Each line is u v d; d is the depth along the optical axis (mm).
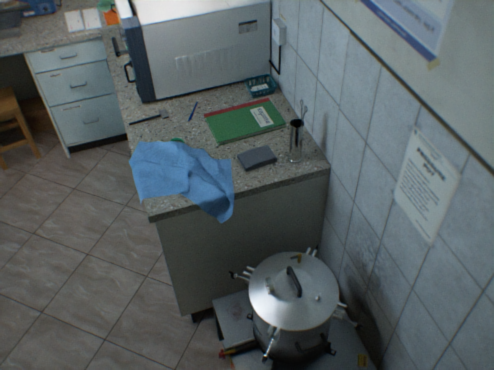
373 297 1850
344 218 1924
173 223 1847
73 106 3073
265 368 1907
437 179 1237
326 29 1647
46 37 2736
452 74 1100
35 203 3062
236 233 2026
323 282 1726
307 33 1811
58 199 3079
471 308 1245
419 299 1501
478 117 1055
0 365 2327
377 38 1365
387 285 1700
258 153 1962
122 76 2430
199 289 2239
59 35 2747
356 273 1955
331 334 1996
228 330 2025
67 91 2988
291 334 1669
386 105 1387
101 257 2750
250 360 1932
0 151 3190
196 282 2189
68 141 3249
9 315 2512
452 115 1138
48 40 2711
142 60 2081
